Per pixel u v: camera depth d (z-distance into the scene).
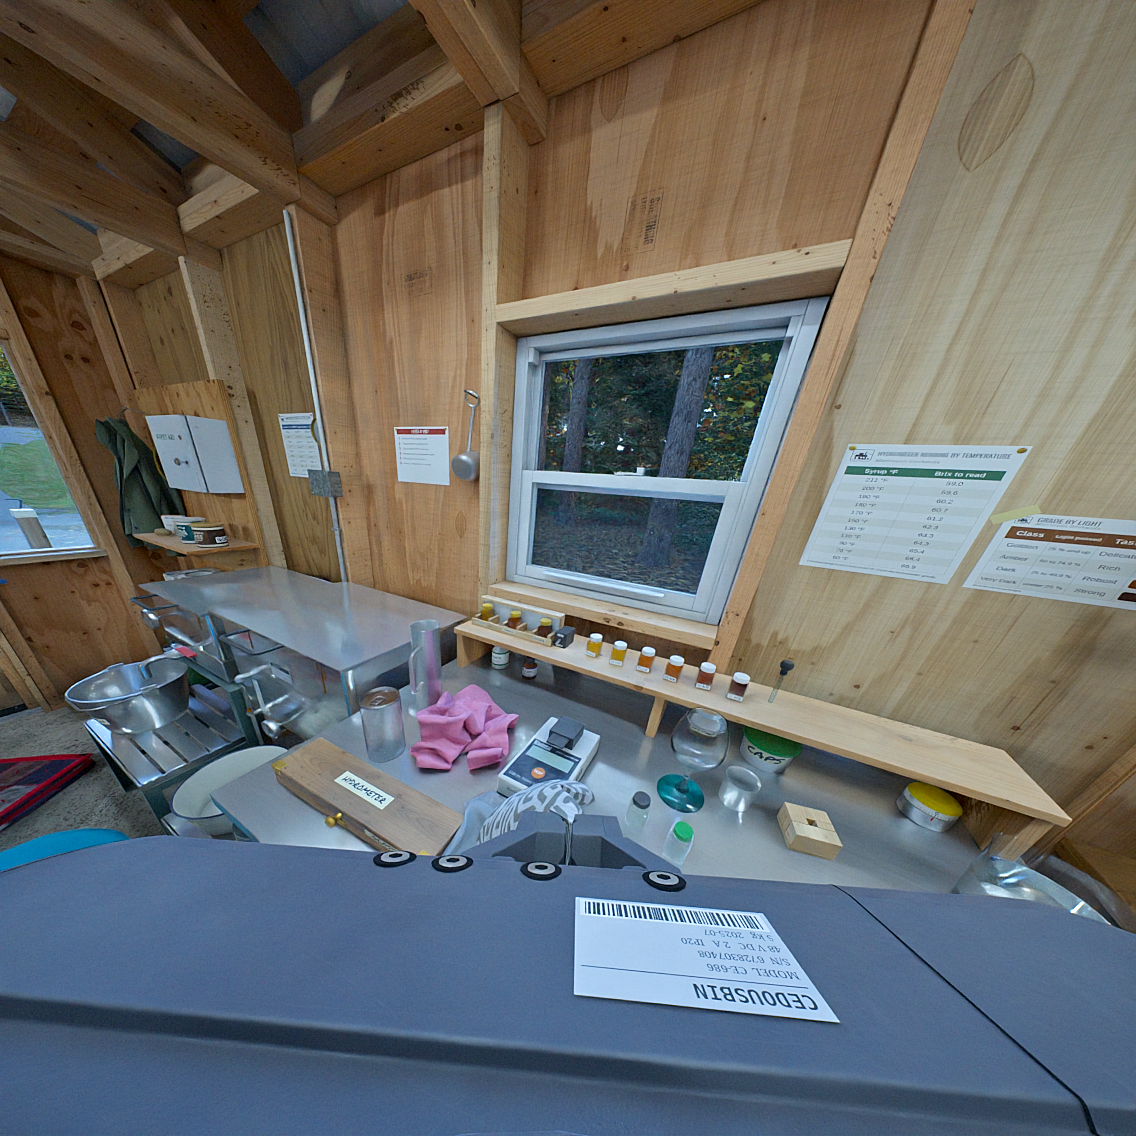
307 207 0.862
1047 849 0.567
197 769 1.040
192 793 0.964
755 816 0.546
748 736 0.645
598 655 0.770
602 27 0.525
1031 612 0.558
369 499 1.210
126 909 0.054
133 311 1.485
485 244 0.678
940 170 0.464
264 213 0.966
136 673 1.197
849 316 0.486
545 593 0.931
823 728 0.576
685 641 0.750
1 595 1.478
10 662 1.543
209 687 1.413
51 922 0.051
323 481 1.086
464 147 0.718
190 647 1.059
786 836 0.508
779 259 0.498
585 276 0.693
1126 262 0.424
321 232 0.914
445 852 0.431
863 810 0.570
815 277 0.500
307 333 0.960
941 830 0.538
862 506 0.610
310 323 0.954
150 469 1.593
